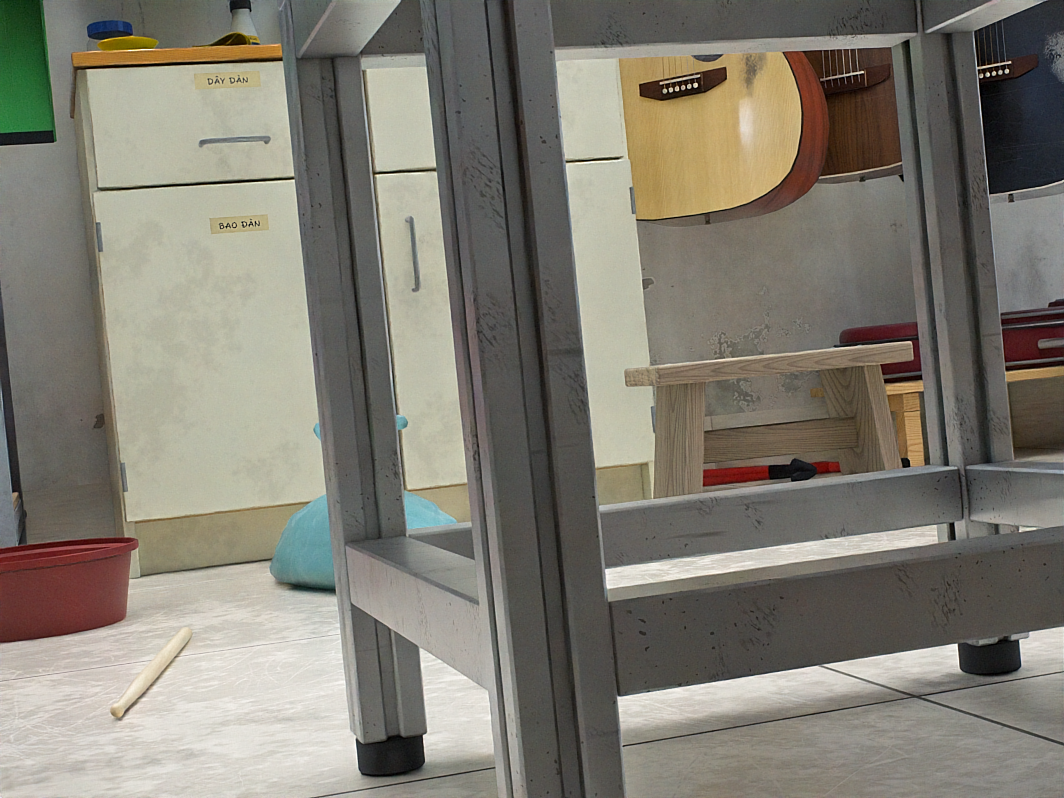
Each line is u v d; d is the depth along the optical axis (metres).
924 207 1.071
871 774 0.848
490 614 0.612
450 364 2.319
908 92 1.069
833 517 1.027
